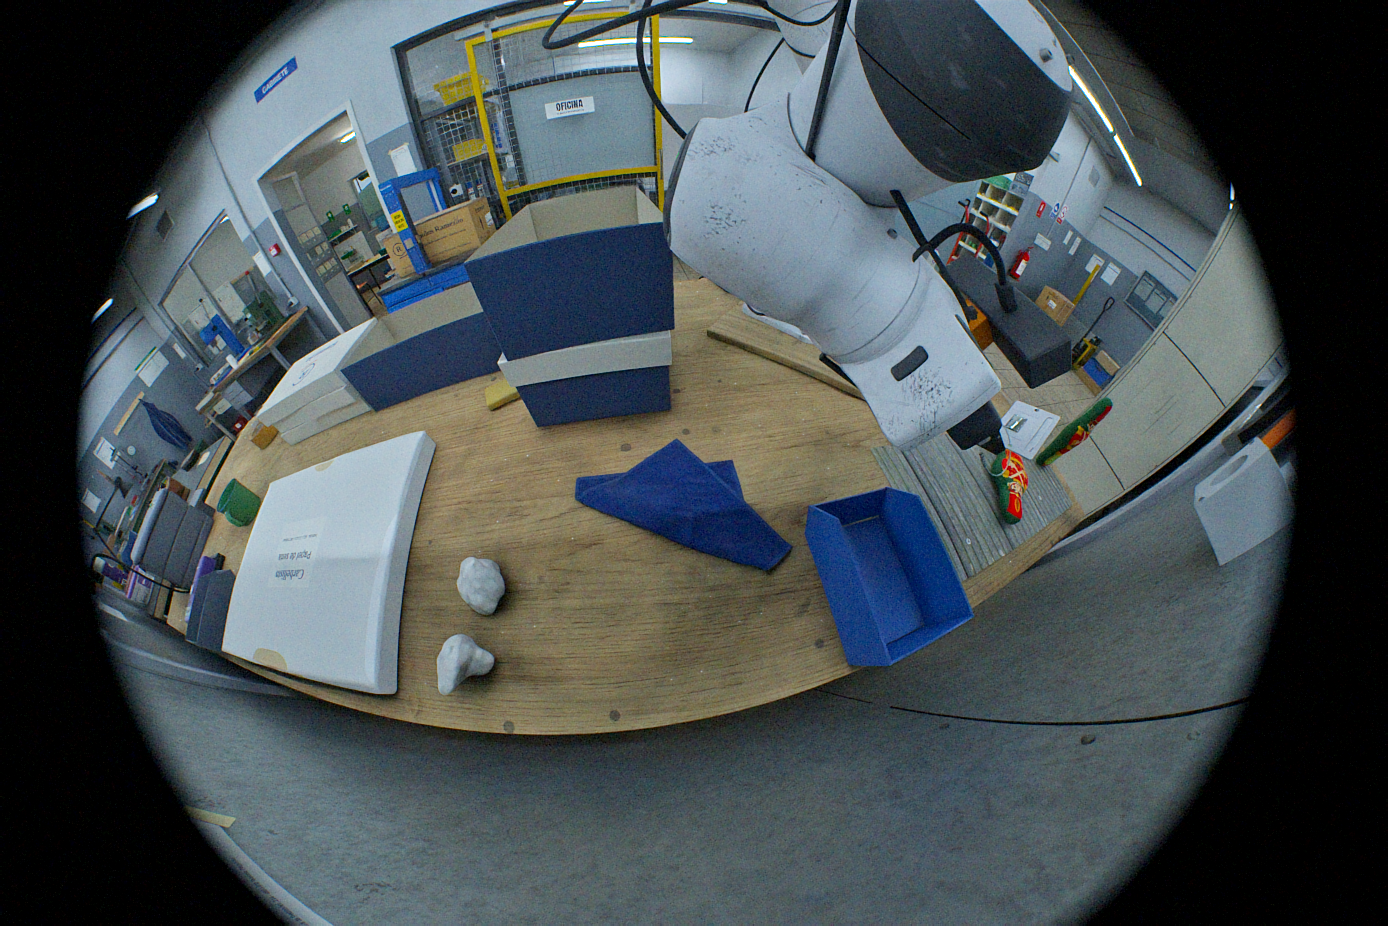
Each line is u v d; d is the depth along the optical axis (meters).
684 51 2.030
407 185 0.889
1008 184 2.390
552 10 0.506
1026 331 0.099
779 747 0.203
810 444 0.381
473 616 0.256
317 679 0.156
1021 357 0.102
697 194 0.102
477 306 0.520
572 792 0.158
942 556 0.222
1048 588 0.250
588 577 0.287
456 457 0.371
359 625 0.201
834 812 0.091
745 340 0.487
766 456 0.370
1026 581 0.359
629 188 0.400
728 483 0.347
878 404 0.143
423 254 1.164
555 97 1.043
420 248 1.128
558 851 0.082
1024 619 0.216
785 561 0.296
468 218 1.172
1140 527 0.154
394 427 0.409
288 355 1.511
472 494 0.338
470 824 0.091
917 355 0.120
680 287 0.638
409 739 0.224
